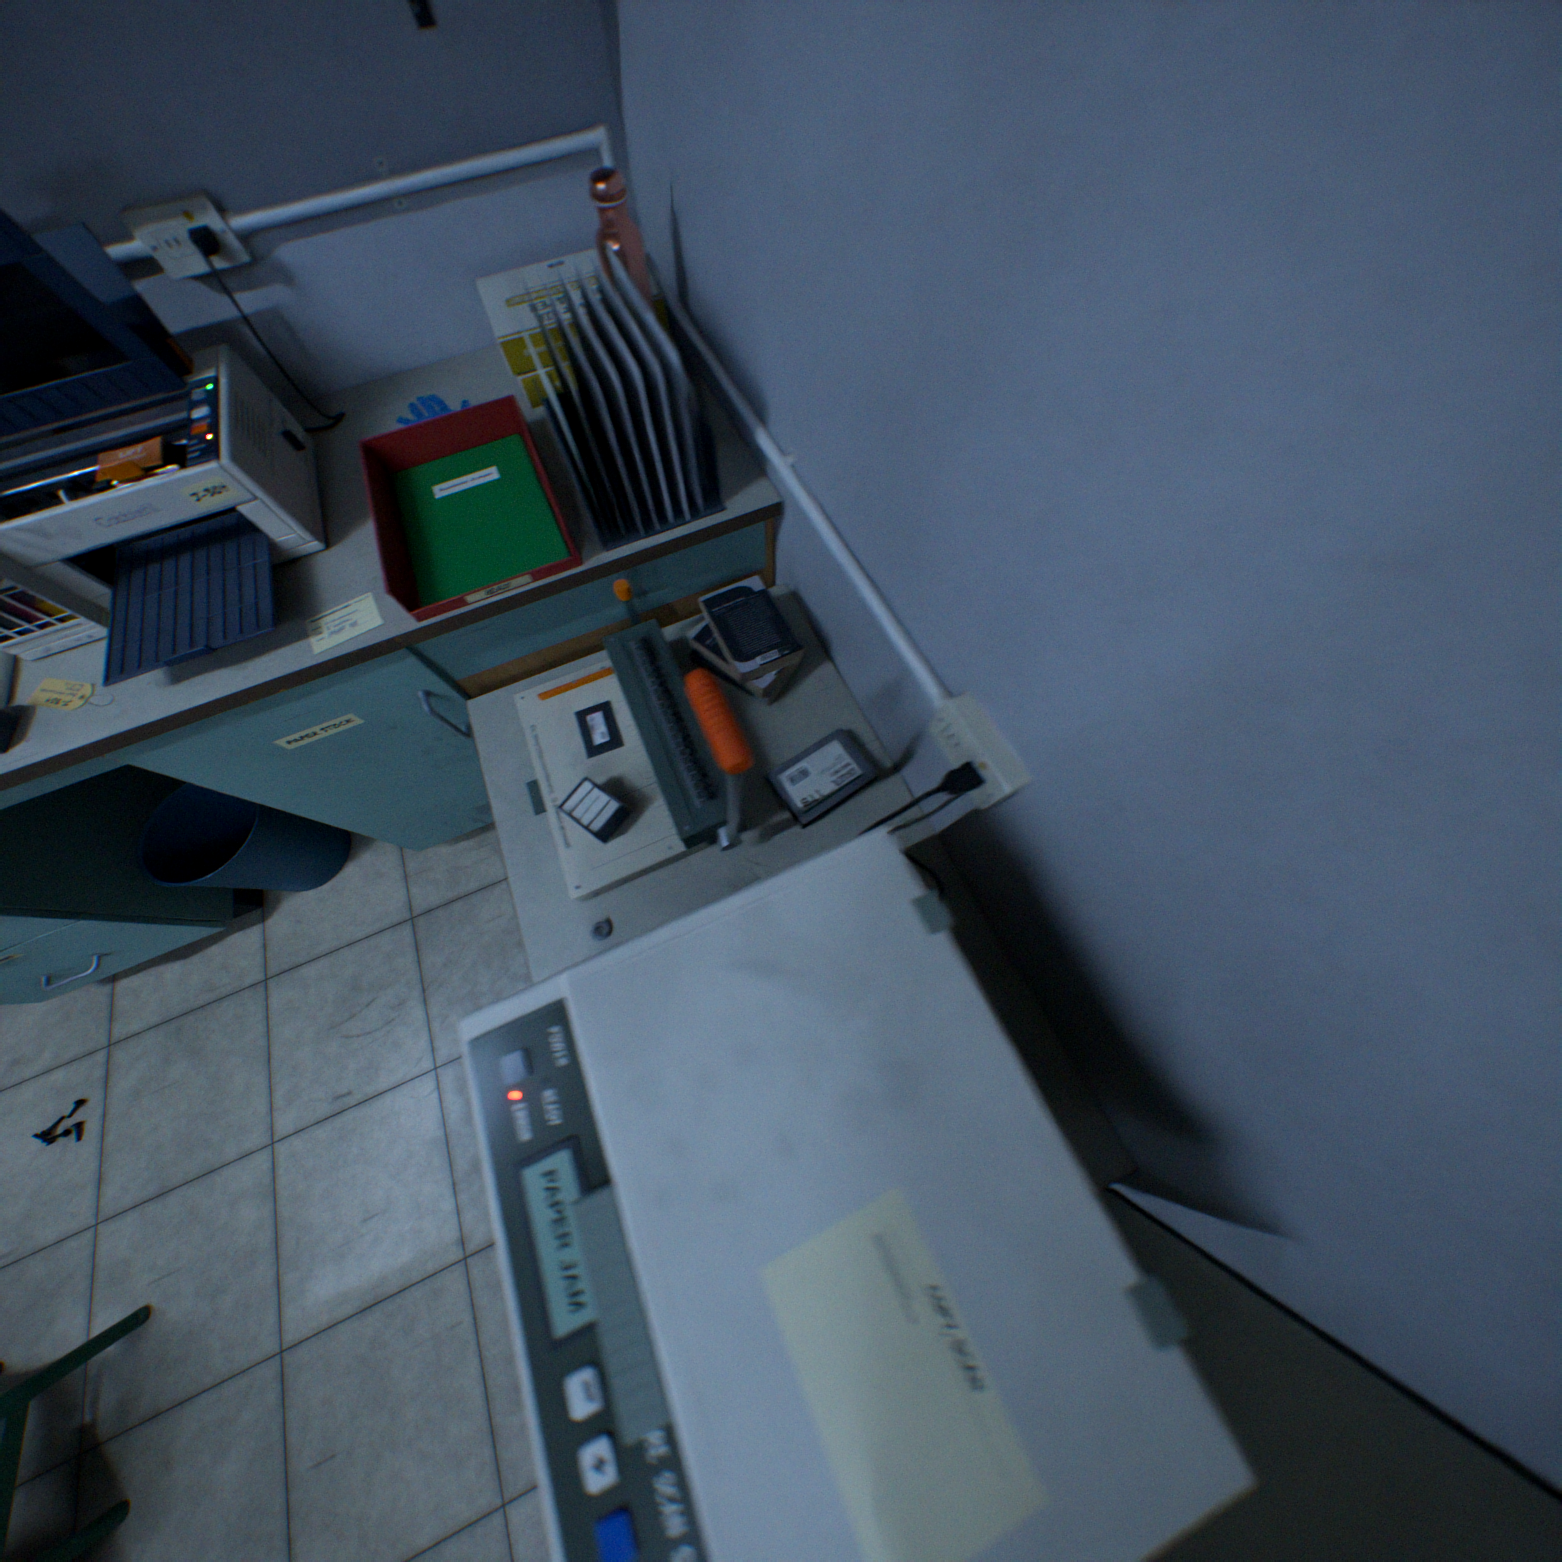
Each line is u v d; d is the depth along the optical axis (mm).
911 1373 270
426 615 698
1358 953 268
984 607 438
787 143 440
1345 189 176
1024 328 305
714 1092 324
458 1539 891
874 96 339
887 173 354
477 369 929
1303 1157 353
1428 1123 269
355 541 770
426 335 909
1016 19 247
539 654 881
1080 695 377
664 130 655
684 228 718
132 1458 947
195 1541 903
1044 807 470
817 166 417
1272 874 295
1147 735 336
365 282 823
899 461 469
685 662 851
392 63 665
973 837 625
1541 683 178
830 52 359
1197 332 229
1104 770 383
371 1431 948
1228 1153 422
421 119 711
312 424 885
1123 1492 251
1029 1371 269
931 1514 250
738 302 651
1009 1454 257
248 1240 1068
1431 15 149
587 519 768
